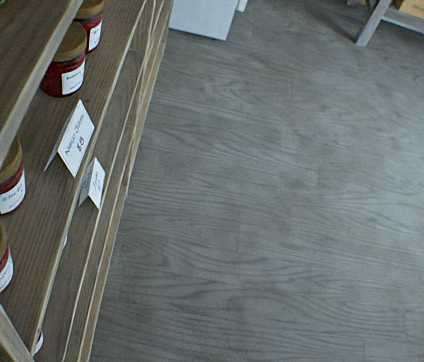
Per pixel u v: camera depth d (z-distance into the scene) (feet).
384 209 6.840
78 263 2.706
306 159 7.042
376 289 5.994
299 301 5.644
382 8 8.472
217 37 8.069
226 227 6.022
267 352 5.173
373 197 6.925
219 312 5.330
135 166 6.238
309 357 5.244
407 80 9.004
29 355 1.441
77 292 2.603
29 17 1.026
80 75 2.069
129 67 3.757
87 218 2.892
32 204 1.787
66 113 2.089
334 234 6.356
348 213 6.629
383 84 8.694
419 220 6.886
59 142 1.826
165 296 5.292
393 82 8.826
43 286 1.612
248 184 6.507
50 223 1.761
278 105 7.592
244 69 7.923
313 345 5.343
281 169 6.808
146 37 3.780
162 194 6.084
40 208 1.786
